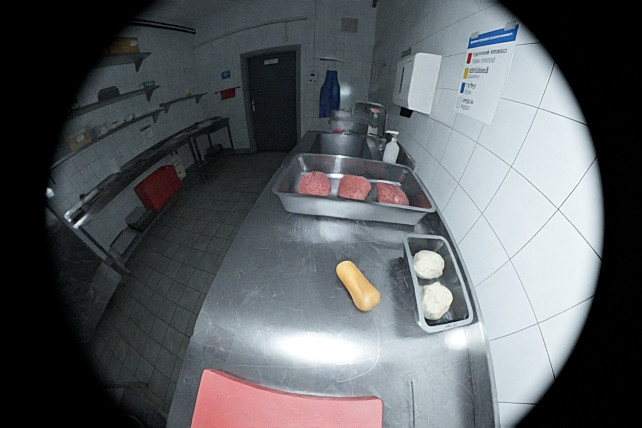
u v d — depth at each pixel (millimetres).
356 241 476
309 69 1927
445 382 184
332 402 171
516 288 172
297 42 1585
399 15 566
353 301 347
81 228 433
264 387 193
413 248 431
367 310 304
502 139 219
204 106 2313
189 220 1670
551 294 91
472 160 345
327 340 282
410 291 361
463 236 387
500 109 199
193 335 243
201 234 1530
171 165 1602
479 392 130
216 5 819
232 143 2885
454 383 176
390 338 281
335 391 203
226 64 1763
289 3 1060
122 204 1160
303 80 2069
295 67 1965
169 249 1329
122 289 839
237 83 2059
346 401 172
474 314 250
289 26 1370
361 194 556
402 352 255
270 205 576
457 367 202
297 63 1851
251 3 985
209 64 1700
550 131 91
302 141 1105
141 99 1006
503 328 171
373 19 1194
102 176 793
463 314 258
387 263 423
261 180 2327
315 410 159
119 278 770
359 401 171
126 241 1033
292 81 2151
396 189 568
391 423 143
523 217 180
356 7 1079
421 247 427
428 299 300
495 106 209
